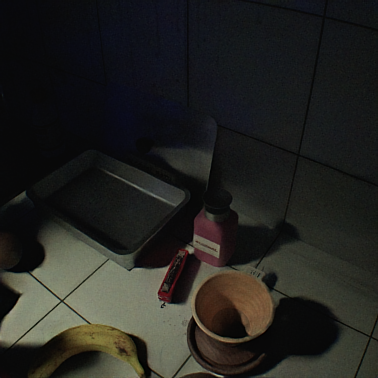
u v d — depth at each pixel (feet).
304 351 1.483
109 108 2.300
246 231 2.042
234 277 1.439
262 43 1.531
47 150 2.455
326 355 1.465
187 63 1.817
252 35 1.537
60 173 2.189
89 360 1.412
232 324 1.505
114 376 1.366
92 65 2.246
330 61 1.403
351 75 1.383
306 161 1.721
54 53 2.415
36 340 1.458
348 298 1.699
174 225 2.014
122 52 2.035
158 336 1.525
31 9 2.313
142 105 2.142
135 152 2.292
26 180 2.305
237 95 1.750
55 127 2.401
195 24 1.667
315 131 1.610
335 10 1.284
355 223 1.739
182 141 2.064
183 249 1.823
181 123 2.029
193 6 1.620
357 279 1.789
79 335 1.404
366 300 1.687
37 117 2.310
